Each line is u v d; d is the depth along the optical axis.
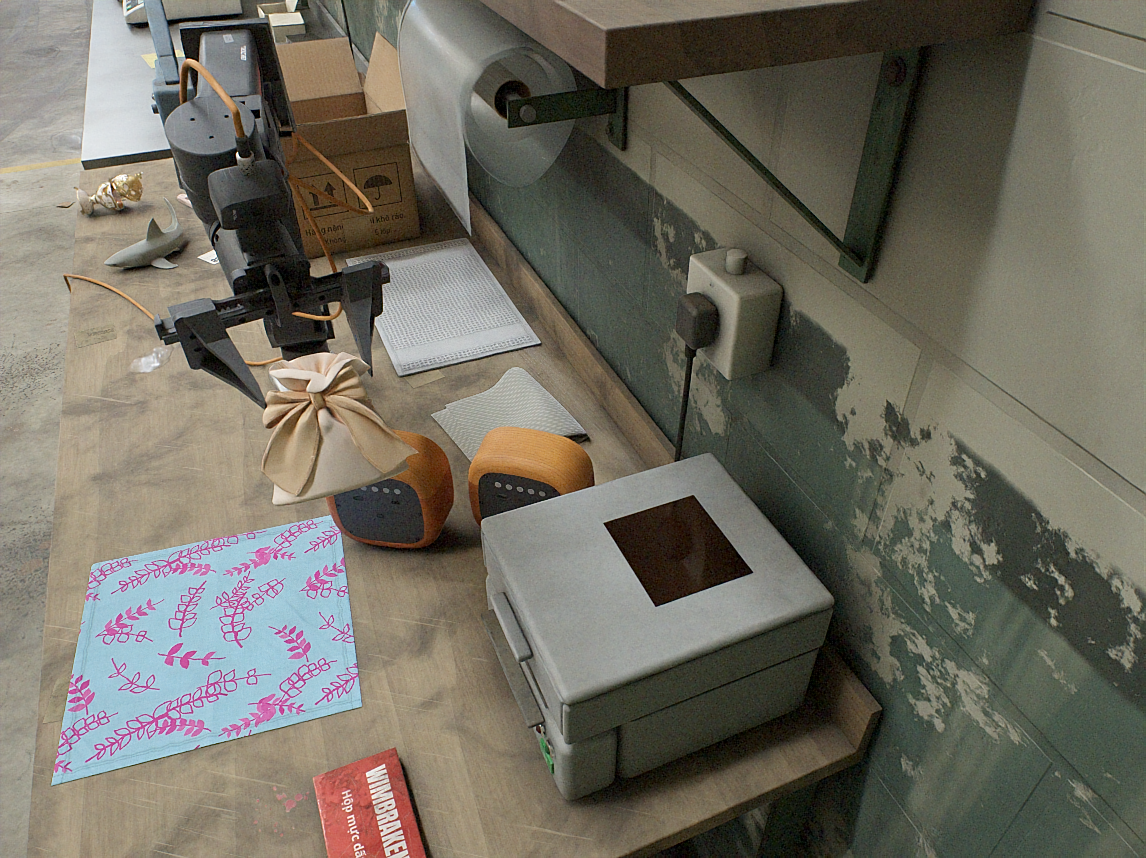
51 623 0.853
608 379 1.084
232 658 0.818
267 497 0.995
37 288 3.008
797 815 0.837
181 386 1.167
